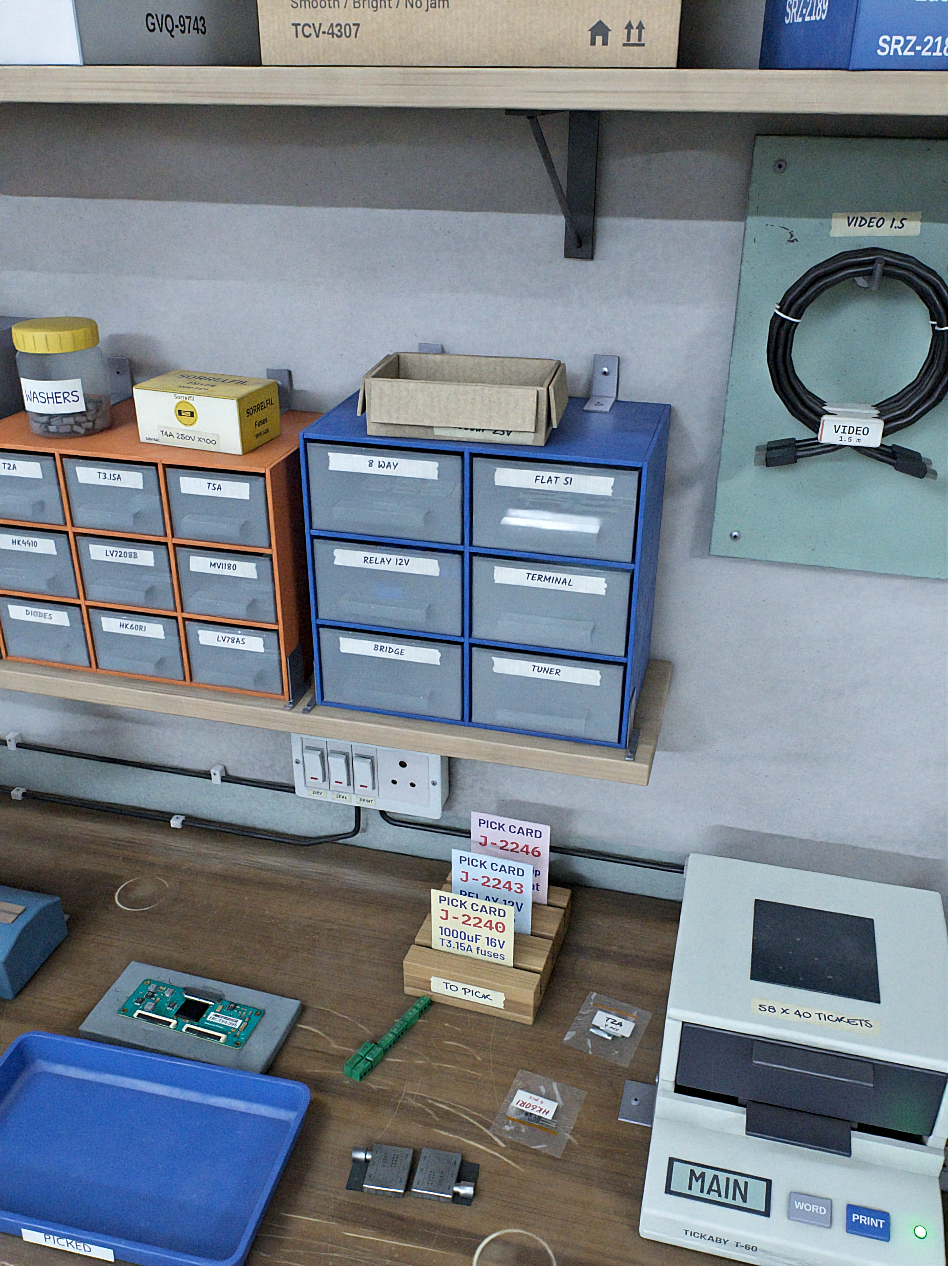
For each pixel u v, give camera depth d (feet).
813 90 1.828
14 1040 2.951
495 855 3.392
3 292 3.278
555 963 3.365
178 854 3.820
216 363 3.204
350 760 3.550
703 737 3.342
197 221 3.029
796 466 2.843
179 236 3.061
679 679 3.276
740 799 3.406
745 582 3.088
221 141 2.915
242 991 3.202
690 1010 2.524
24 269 3.227
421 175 2.823
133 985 3.220
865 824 3.333
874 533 2.868
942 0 1.759
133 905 3.586
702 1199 2.506
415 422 2.554
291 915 3.548
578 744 2.829
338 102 2.028
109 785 4.071
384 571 3.079
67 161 3.047
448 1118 2.864
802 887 2.906
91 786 4.097
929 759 3.184
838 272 2.378
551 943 3.257
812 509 2.882
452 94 1.973
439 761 3.461
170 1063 2.895
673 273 2.773
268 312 3.094
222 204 2.990
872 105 1.816
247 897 3.624
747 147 2.605
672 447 2.971
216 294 3.109
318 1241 2.561
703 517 3.036
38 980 3.288
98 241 3.129
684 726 3.342
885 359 2.674
